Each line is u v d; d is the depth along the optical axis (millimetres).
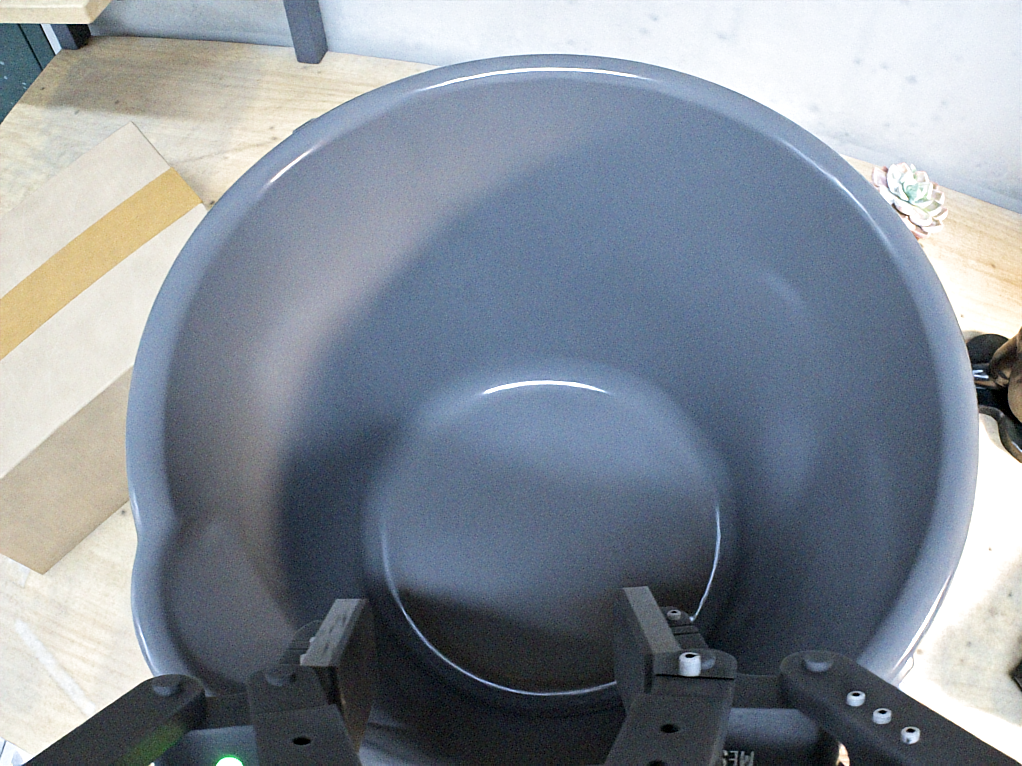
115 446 468
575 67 369
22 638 466
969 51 543
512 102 383
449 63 736
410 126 377
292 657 137
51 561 486
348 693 132
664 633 134
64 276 463
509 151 407
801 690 107
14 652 460
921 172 583
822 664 110
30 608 476
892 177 583
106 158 512
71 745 89
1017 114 576
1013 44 519
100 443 454
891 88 609
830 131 677
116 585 489
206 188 650
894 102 621
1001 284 613
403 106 367
